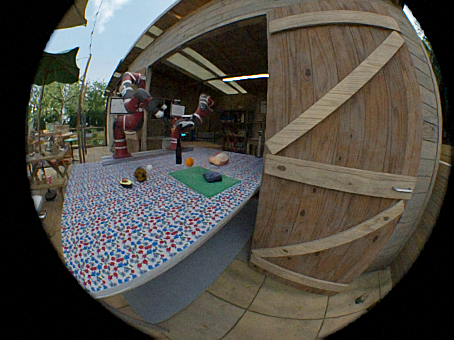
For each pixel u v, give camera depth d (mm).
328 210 466
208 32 890
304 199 549
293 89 567
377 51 248
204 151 1749
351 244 349
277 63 604
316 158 516
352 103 397
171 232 344
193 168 1035
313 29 444
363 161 375
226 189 732
